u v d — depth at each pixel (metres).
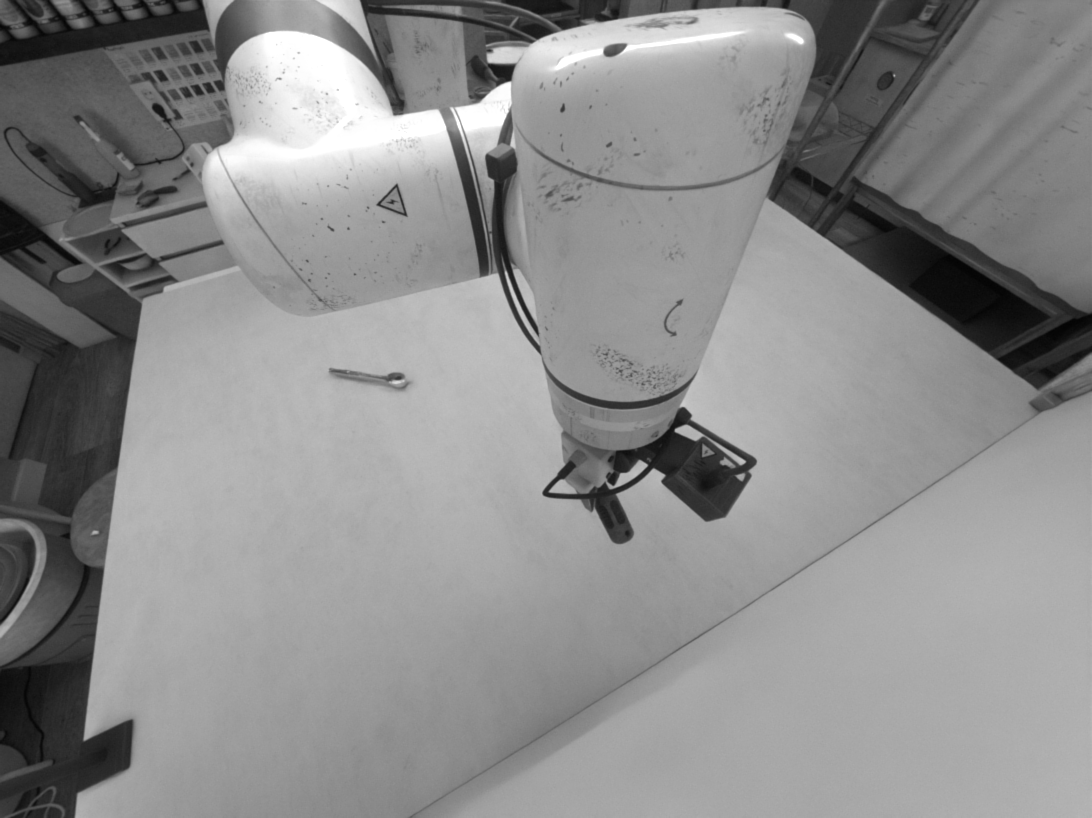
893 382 0.759
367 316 0.880
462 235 0.203
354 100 0.192
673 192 0.102
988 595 0.269
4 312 1.836
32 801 1.066
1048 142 1.067
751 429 0.707
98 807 0.443
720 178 0.101
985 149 1.195
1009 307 1.784
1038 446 0.529
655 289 0.129
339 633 0.541
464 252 0.212
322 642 0.535
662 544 0.600
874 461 0.669
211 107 1.602
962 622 0.256
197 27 1.266
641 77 0.085
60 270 1.663
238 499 0.649
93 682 0.511
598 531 0.612
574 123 0.097
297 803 0.446
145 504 0.646
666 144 0.093
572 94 0.093
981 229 1.276
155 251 1.552
